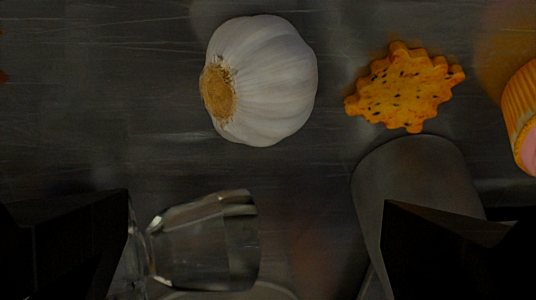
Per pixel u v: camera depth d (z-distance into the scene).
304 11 0.335
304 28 0.342
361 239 0.466
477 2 0.346
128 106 0.358
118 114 0.361
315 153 0.403
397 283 0.151
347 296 0.511
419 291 0.141
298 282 0.489
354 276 0.495
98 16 0.319
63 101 0.349
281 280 0.484
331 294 0.506
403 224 0.149
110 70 0.341
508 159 0.433
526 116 0.365
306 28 0.342
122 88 0.350
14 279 0.104
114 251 0.154
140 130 0.371
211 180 0.405
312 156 0.404
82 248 0.134
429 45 0.361
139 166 0.389
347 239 0.463
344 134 0.396
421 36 0.356
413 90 0.372
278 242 0.454
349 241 0.465
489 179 0.444
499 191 0.454
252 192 0.417
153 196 0.407
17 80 0.336
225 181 0.407
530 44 0.371
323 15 0.338
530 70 0.375
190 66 0.347
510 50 0.372
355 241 0.466
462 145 0.418
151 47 0.336
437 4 0.344
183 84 0.354
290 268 0.476
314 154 0.403
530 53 0.375
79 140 0.369
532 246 0.095
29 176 0.381
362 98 0.370
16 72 0.333
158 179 0.398
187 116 0.369
